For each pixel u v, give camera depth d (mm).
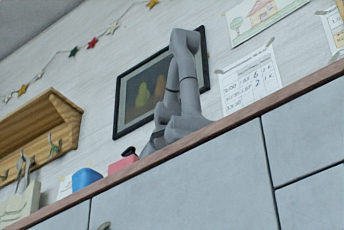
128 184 1011
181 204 893
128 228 944
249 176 832
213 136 935
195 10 2088
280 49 1652
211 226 826
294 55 1599
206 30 1965
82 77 2382
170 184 937
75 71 2458
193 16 2073
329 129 784
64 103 2141
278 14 1746
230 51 1806
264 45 1709
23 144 2343
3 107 2750
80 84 2358
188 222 861
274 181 796
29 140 2323
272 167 813
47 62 2709
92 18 2654
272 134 849
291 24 1683
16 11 2875
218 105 1694
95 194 1062
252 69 1683
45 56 2766
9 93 2770
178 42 1351
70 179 1998
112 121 2033
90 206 1054
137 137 1876
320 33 1579
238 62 1746
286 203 761
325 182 739
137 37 2264
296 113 841
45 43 2859
